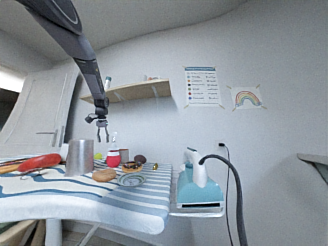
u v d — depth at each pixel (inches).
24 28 35.38
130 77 30.72
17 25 35.11
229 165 4.21
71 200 5.78
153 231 4.46
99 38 34.44
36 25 33.67
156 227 4.50
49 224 11.88
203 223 19.31
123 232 22.80
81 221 26.07
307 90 19.64
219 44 26.24
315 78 19.83
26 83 37.90
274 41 22.89
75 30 5.81
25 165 9.76
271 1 24.98
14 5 30.84
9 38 38.18
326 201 16.68
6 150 31.56
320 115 18.55
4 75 56.01
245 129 21.08
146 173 12.99
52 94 32.17
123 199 6.39
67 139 33.67
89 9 27.54
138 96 26.59
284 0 24.29
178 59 28.19
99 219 5.06
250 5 26.16
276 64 21.76
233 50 24.92
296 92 19.89
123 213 5.00
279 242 16.82
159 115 26.35
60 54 42.02
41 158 10.39
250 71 22.84
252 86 22.13
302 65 20.70
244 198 18.46
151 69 29.50
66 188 6.85
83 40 6.74
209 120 23.50
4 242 16.29
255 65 22.80
